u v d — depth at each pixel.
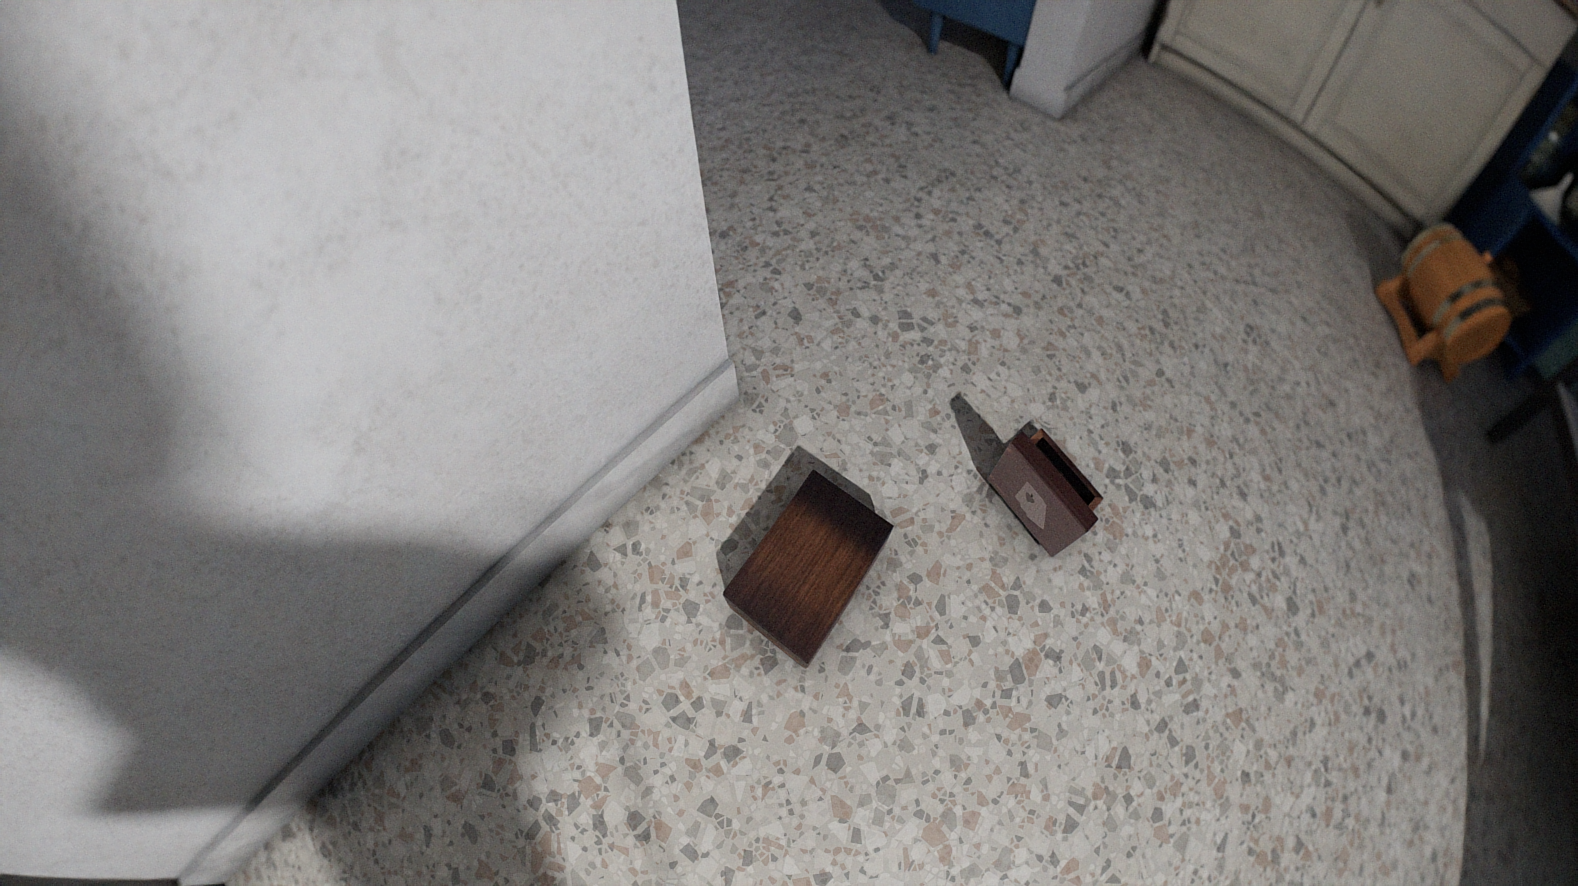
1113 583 0.492
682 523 0.548
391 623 0.369
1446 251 0.550
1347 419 0.586
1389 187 0.859
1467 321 0.499
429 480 0.336
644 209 0.365
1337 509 0.507
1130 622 0.468
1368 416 0.586
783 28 1.299
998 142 0.956
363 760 0.389
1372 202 0.953
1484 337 0.500
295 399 0.221
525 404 0.379
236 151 0.141
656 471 0.575
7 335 0.070
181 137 0.116
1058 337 0.678
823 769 0.415
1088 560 0.509
